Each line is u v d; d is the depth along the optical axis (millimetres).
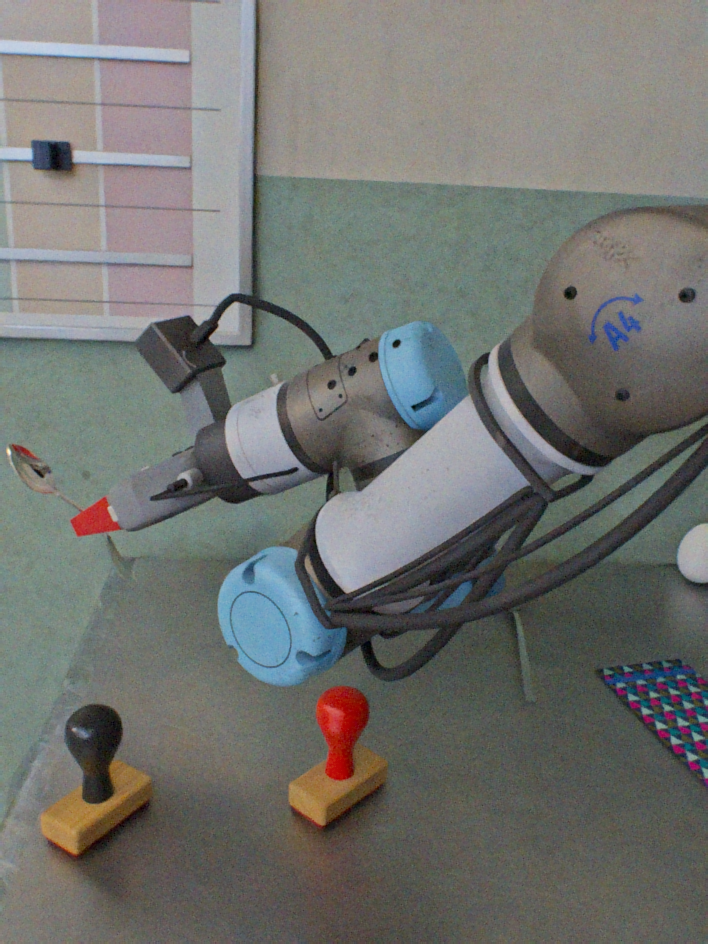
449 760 579
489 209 795
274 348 825
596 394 297
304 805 516
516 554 303
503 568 336
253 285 804
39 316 788
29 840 494
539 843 511
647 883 486
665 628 760
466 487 347
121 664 667
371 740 595
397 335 488
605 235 285
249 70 729
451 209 793
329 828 515
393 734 602
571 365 298
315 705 630
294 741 590
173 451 852
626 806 544
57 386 824
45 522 869
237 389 836
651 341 277
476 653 707
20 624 904
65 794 531
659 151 787
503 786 557
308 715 618
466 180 785
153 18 714
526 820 529
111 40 718
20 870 473
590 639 736
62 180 752
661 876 491
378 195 785
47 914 447
